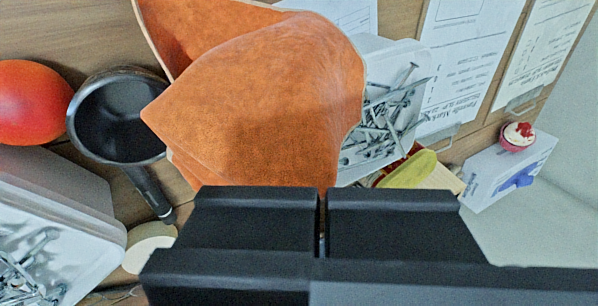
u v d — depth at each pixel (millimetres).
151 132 245
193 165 219
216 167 171
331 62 216
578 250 683
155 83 199
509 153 675
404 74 263
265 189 61
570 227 732
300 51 201
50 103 187
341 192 60
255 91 191
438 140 543
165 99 183
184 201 338
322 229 137
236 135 174
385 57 253
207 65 200
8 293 194
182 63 248
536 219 754
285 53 202
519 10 454
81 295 228
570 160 790
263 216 57
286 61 197
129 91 239
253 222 55
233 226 55
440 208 56
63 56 213
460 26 405
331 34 234
